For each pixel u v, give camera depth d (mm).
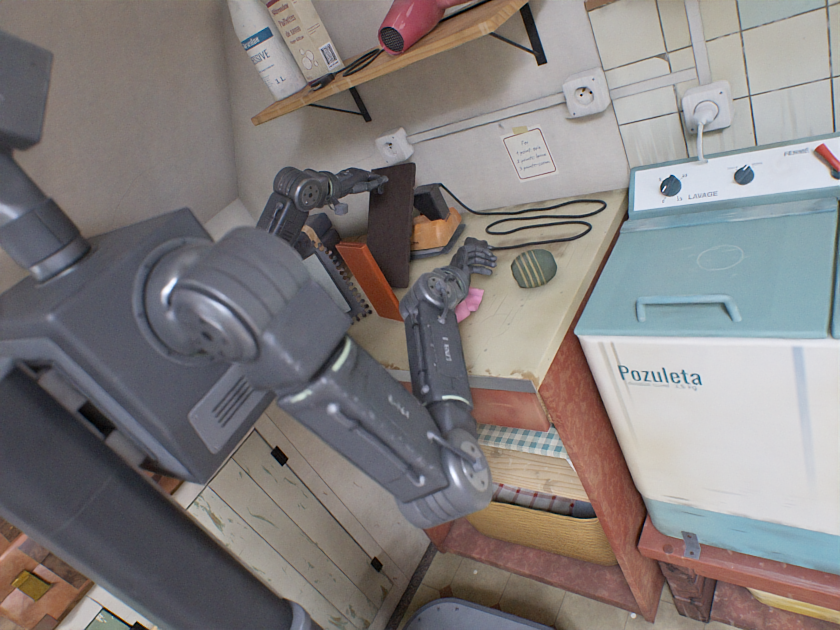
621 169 1145
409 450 547
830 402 707
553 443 1122
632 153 1103
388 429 530
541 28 1033
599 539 1314
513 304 1013
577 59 1039
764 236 827
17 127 485
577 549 1405
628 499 1164
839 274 709
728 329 719
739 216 882
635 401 887
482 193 1364
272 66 1148
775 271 762
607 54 1001
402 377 1019
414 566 1694
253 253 458
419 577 1672
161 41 1262
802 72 876
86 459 484
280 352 454
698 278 820
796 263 756
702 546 1091
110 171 1327
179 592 545
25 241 518
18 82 487
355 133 1434
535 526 1410
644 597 1243
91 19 1085
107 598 1023
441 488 584
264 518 1284
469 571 1611
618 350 829
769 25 856
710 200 939
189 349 498
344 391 497
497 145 1251
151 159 1427
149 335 497
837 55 840
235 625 593
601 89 1018
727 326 724
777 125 944
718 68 930
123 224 1459
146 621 1077
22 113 489
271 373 481
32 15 982
